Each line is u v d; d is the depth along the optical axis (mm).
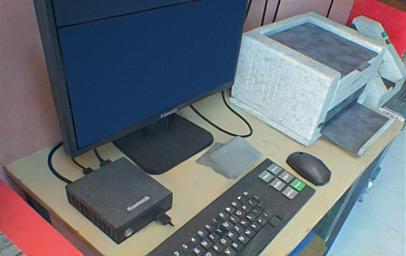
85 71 536
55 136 734
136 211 596
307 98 822
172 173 741
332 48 922
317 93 801
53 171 674
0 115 623
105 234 608
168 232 636
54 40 476
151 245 610
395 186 2099
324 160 872
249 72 881
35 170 677
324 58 867
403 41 1543
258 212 681
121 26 544
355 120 985
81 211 616
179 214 669
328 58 872
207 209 663
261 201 710
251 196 706
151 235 624
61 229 891
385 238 1788
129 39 568
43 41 481
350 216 1851
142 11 560
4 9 543
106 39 536
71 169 696
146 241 614
